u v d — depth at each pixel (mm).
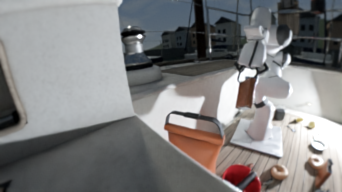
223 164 574
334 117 657
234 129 839
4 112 237
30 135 131
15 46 98
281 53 675
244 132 773
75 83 170
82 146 164
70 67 160
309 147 524
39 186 87
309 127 682
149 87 460
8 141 106
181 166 130
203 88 630
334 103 645
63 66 152
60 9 126
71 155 143
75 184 101
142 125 218
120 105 231
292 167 450
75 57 161
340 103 604
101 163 134
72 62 160
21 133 121
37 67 126
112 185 106
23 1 84
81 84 177
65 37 143
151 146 165
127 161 139
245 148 651
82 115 187
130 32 494
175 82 499
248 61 429
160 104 479
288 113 915
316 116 781
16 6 80
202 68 808
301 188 341
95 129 206
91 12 157
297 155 505
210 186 102
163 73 732
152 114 466
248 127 803
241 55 455
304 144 558
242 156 600
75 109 177
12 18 85
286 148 574
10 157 108
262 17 390
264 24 392
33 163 117
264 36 388
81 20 151
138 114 427
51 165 120
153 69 549
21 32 99
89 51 173
